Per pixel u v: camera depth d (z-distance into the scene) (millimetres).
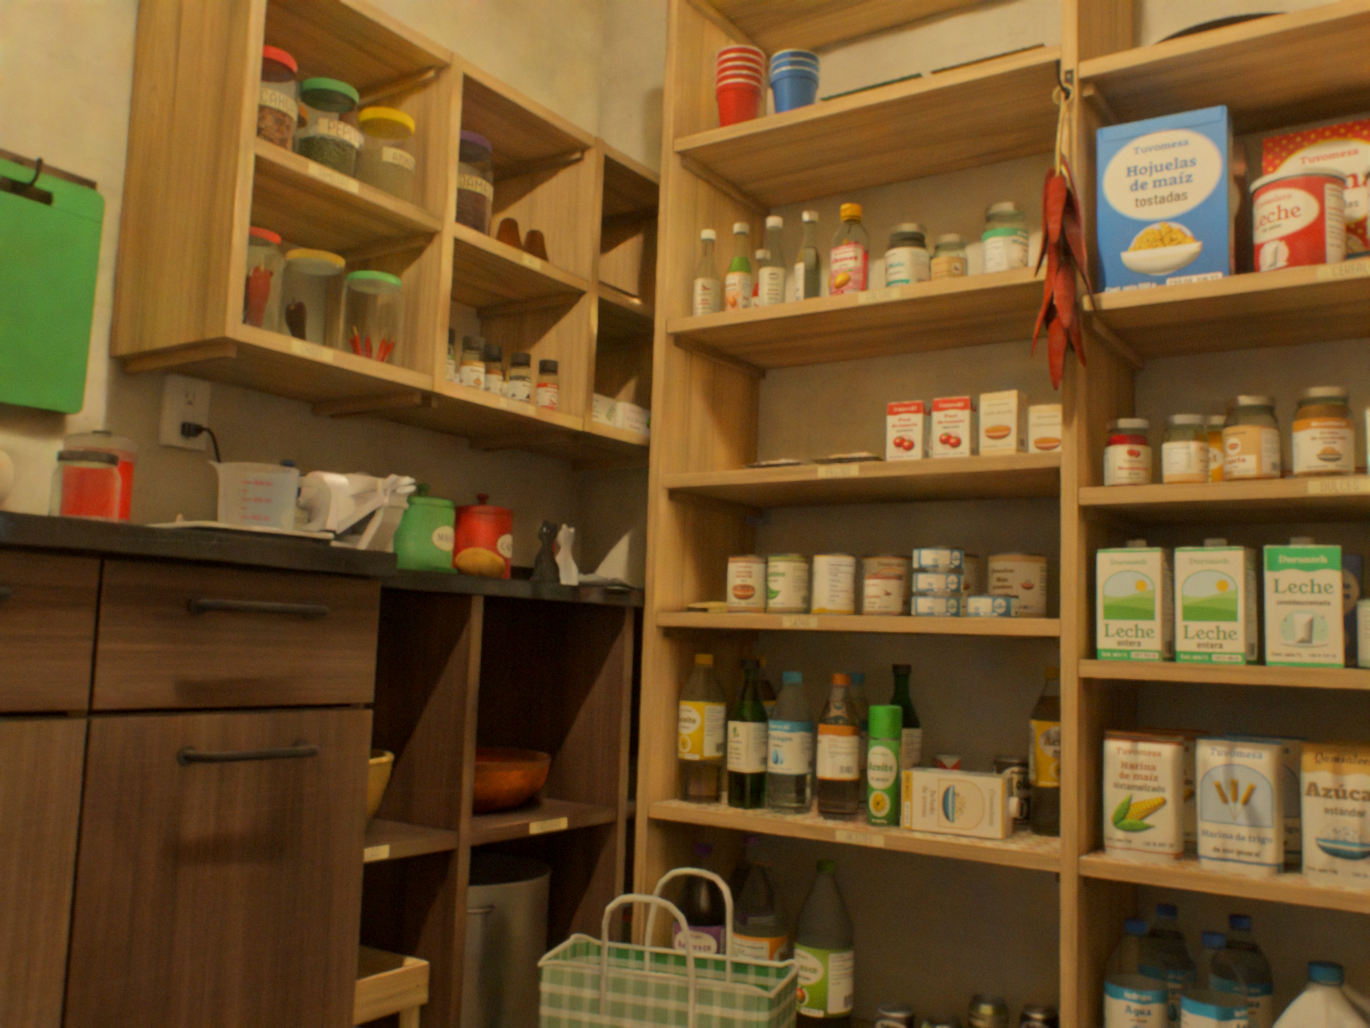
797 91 2283
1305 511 1819
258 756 1244
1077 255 1795
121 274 1872
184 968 1209
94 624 1143
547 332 2452
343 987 1373
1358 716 1902
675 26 2366
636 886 2200
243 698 1276
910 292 2024
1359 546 1926
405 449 2378
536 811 2126
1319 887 1601
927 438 2043
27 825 1085
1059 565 2191
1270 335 1955
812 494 2291
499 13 2646
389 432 2345
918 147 2281
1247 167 1971
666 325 2304
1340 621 1653
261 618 1297
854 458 2099
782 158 2354
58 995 1104
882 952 2301
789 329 2249
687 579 2337
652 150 2829
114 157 1891
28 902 1084
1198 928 1998
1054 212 1807
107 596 1154
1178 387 2108
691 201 2390
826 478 2076
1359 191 1850
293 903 1320
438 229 2062
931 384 2370
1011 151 2284
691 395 2369
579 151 2434
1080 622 1822
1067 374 1856
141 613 1183
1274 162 1925
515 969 2038
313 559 1327
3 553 1075
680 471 2328
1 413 1735
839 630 2033
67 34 1834
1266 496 1684
